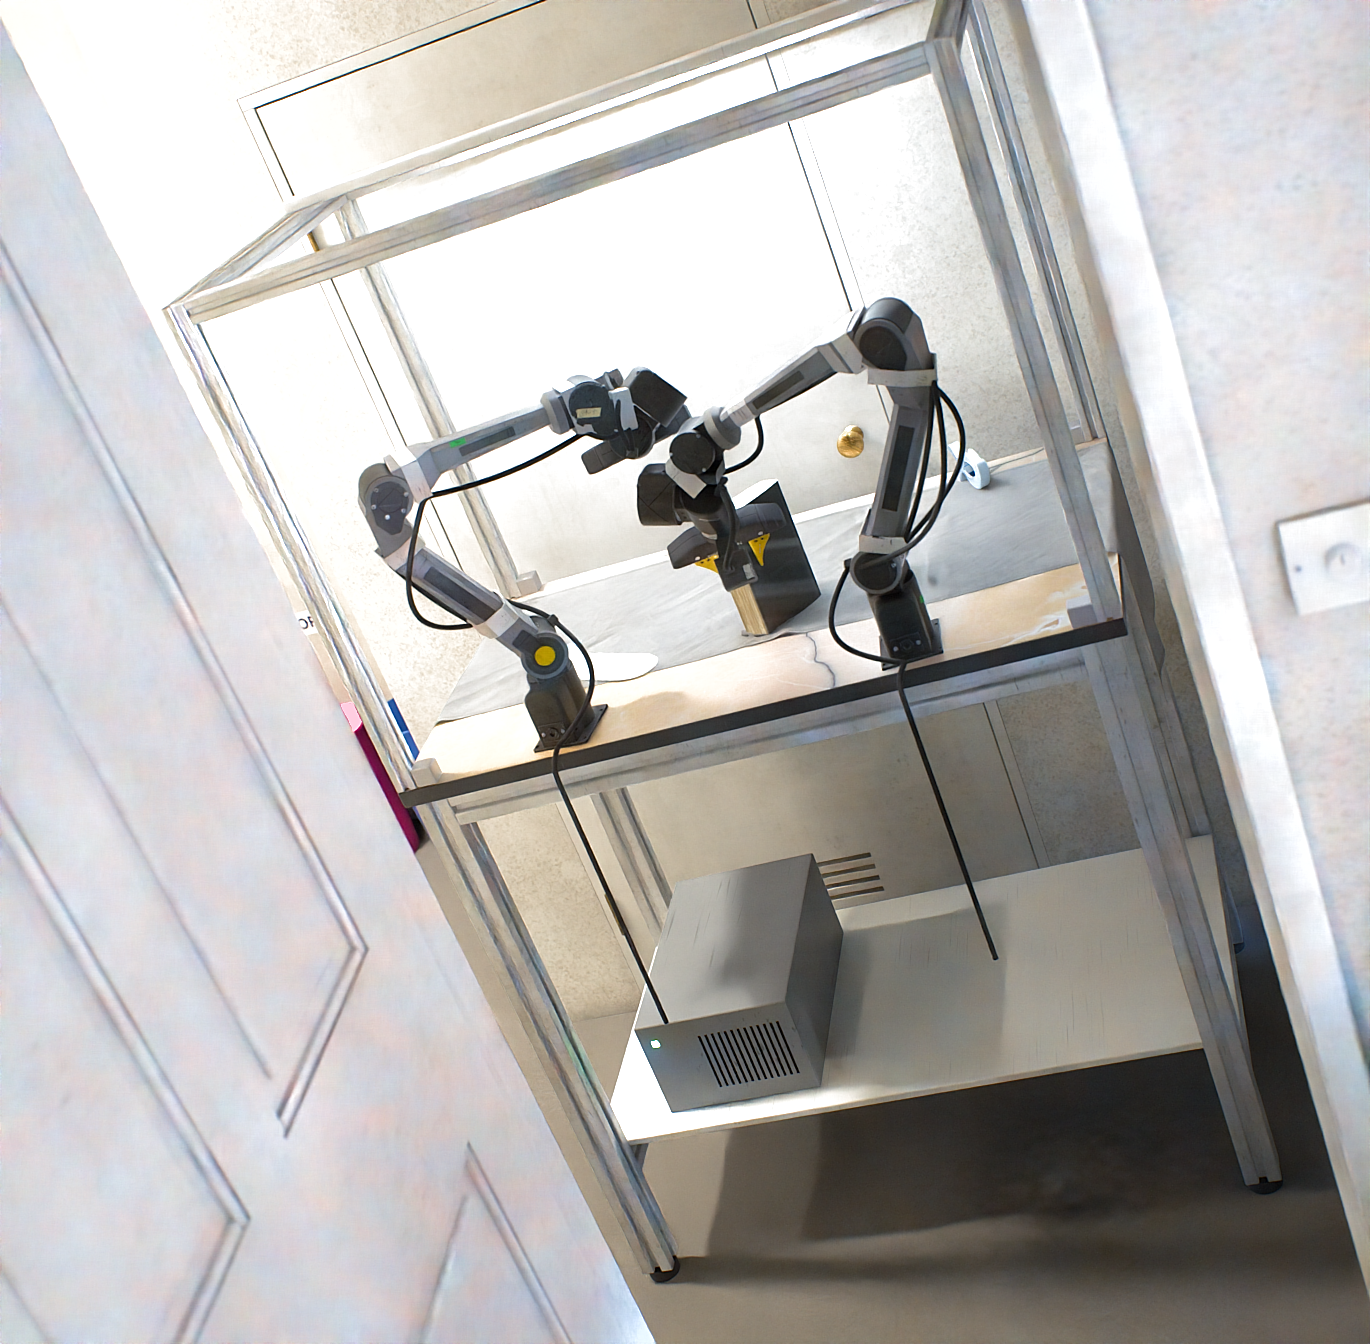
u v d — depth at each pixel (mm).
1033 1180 2752
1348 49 1343
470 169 2801
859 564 2256
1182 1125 2742
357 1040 1706
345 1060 1675
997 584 2395
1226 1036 2459
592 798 3107
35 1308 1204
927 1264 2680
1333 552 1504
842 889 3287
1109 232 1423
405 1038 1800
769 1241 2837
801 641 2457
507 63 2715
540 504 3044
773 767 3196
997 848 3185
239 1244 1438
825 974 2898
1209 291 1444
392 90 2768
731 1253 2844
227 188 2891
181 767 1551
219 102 2828
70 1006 1322
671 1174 3057
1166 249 1435
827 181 2706
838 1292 2694
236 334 3006
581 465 2997
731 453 2936
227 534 1786
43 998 1296
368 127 2801
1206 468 1498
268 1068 1558
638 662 2577
